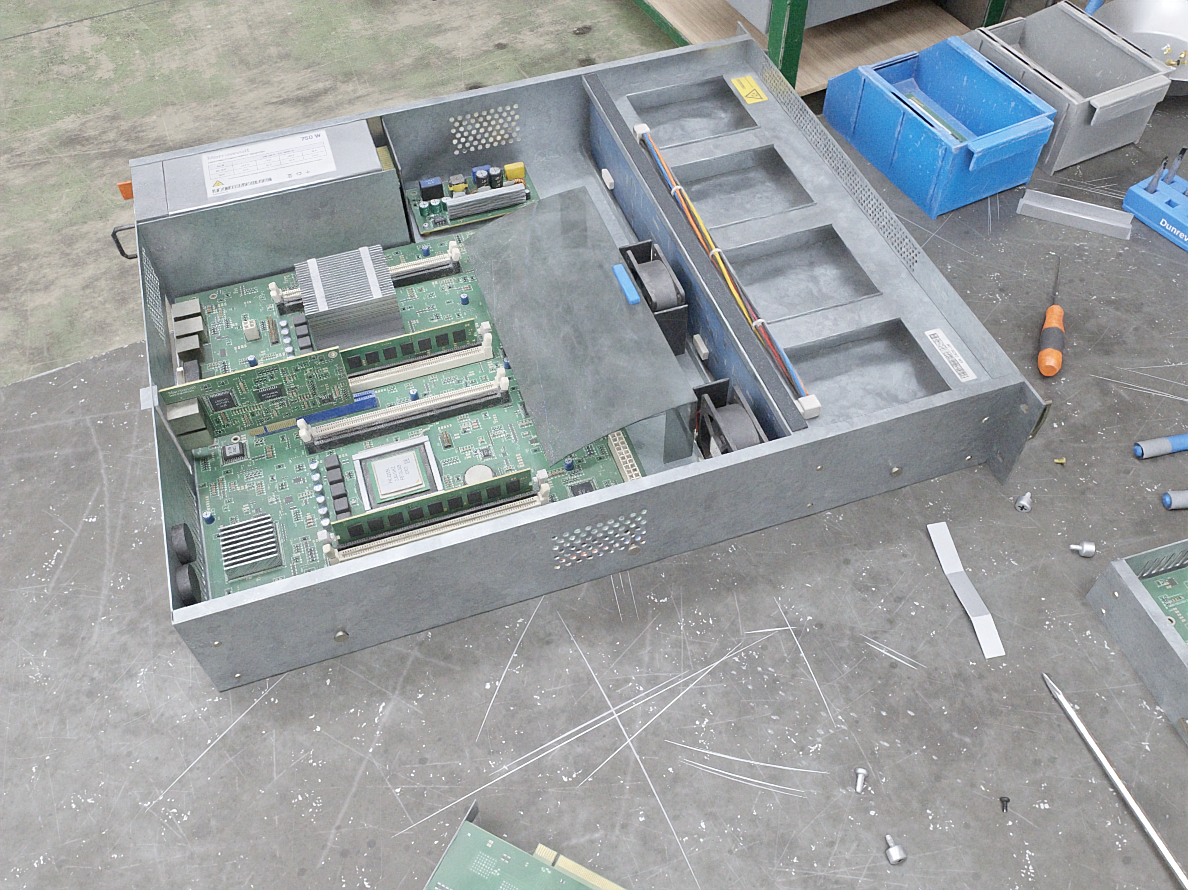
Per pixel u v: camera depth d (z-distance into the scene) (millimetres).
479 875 548
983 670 637
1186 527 698
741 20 2415
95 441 761
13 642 660
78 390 792
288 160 825
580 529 629
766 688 632
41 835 585
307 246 847
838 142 967
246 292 843
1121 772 596
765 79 916
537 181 938
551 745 612
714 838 577
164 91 2548
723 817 584
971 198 899
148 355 694
